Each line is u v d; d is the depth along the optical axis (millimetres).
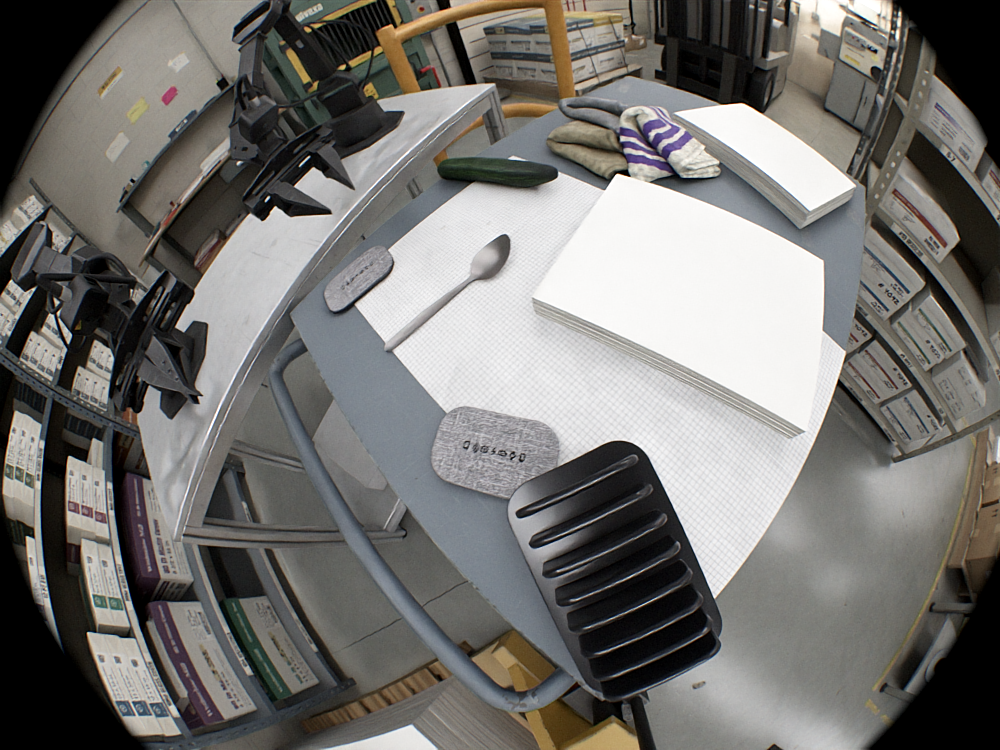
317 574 1041
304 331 401
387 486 998
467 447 278
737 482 220
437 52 2063
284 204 320
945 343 323
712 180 362
